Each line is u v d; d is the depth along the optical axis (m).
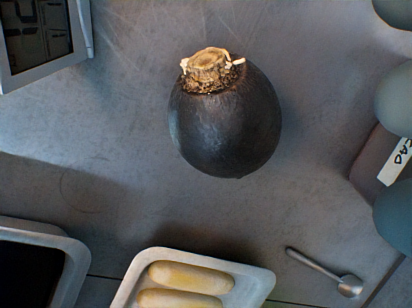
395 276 0.478
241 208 0.380
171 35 0.286
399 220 0.115
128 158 0.326
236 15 0.290
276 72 0.320
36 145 0.302
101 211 0.345
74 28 0.251
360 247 0.450
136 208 0.352
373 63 0.337
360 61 0.333
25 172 0.311
